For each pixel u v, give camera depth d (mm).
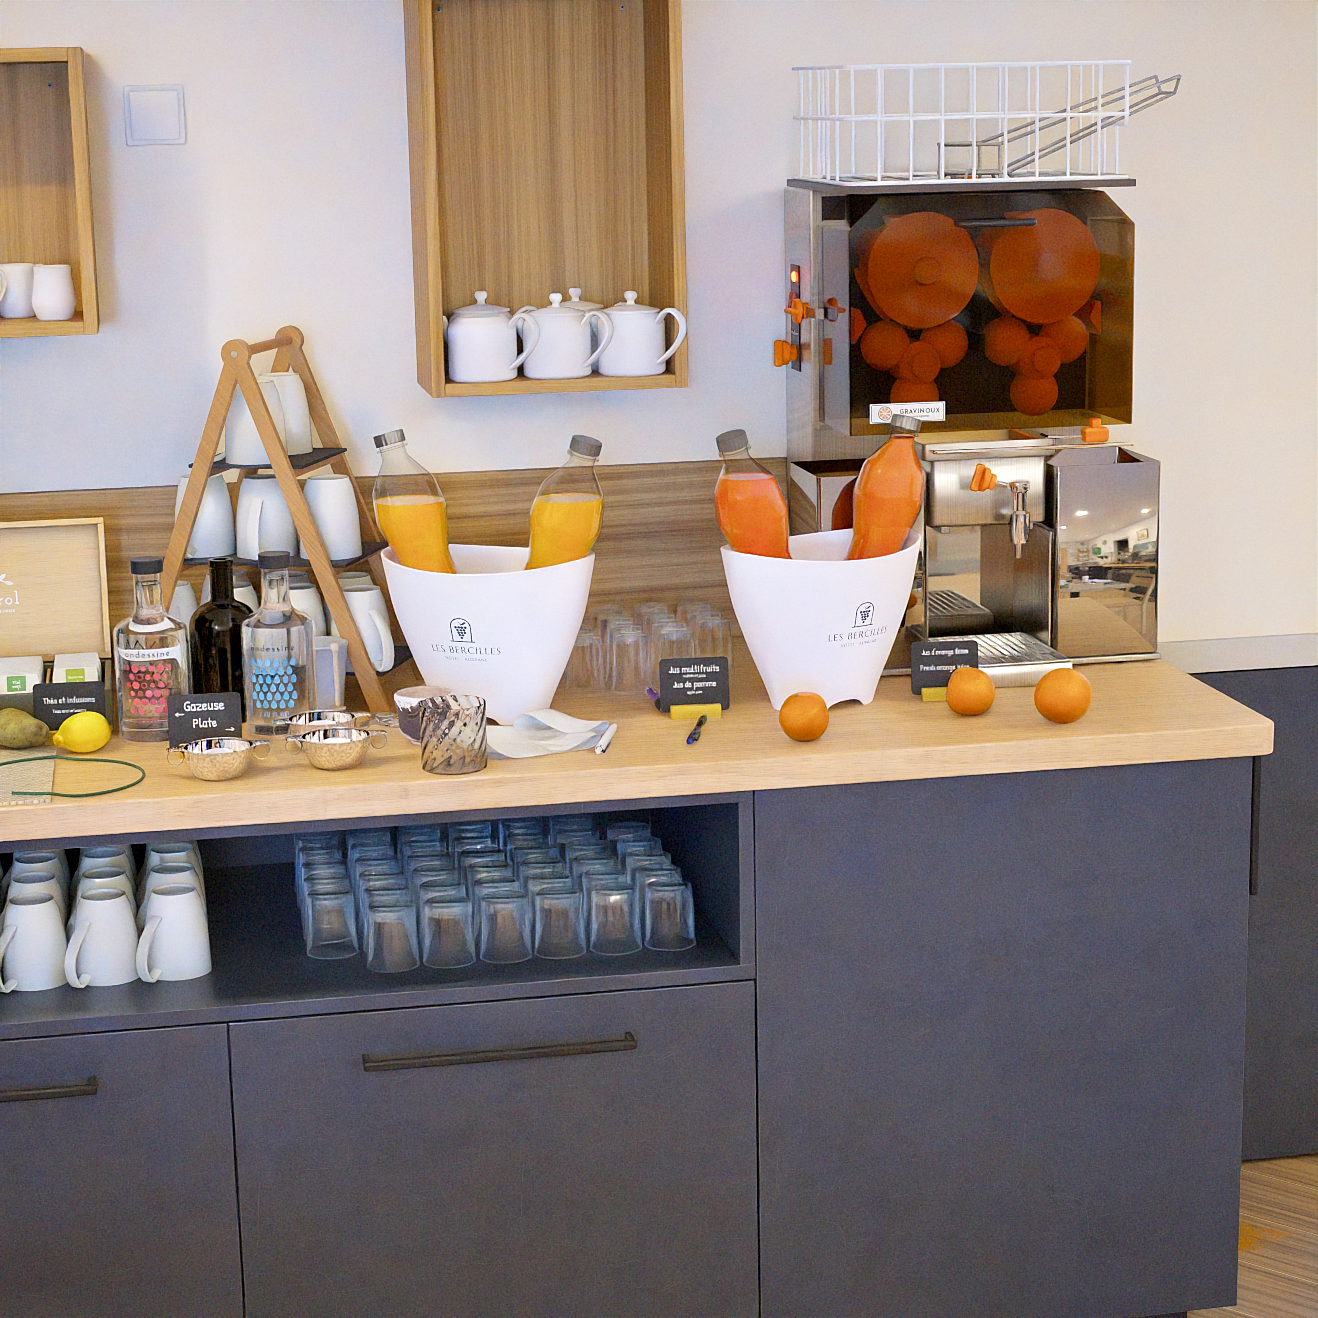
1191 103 4025
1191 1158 3557
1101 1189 3542
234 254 3808
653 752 3353
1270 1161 4400
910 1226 3500
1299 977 4339
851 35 3909
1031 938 3450
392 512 3501
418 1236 3376
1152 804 3445
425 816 3269
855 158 3946
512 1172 3382
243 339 3834
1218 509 4162
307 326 3847
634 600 3997
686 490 3978
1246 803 3469
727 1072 3409
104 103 3733
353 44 3780
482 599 3428
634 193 3883
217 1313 3346
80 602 3693
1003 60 3958
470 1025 3333
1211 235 4072
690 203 3914
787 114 3915
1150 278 4067
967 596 3917
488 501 3926
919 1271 3516
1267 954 4320
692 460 3991
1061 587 3761
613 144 3863
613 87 3847
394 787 3234
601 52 3834
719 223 3928
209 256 3802
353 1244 3362
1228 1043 3533
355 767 3309
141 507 3834
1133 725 3440
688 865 3687
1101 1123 3522
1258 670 4219
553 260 3881
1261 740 3433
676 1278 3453
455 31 3790
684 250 3723
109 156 3749
